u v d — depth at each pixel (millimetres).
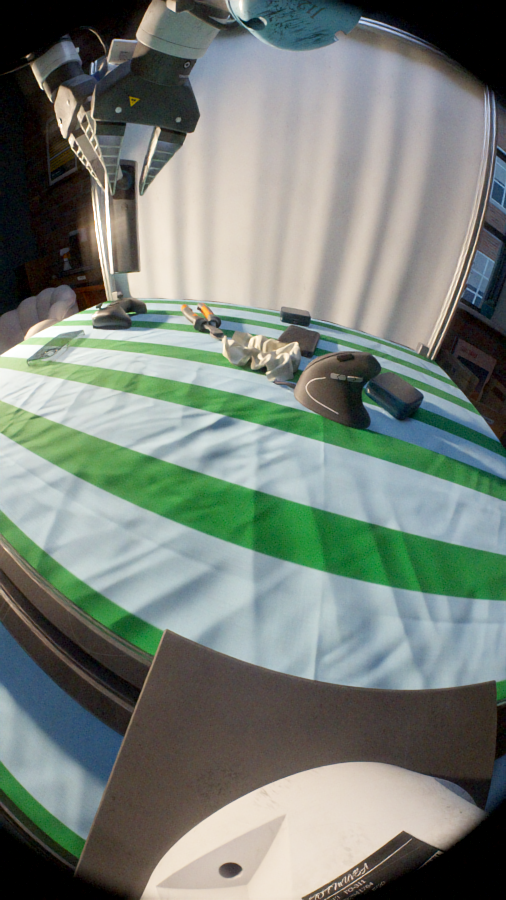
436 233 325
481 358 781
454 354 839
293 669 92
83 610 98
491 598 101
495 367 819
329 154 307
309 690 62
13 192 720
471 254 291
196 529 144
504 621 86
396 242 380
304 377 248
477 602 102
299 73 186
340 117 239
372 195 336
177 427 213
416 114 162
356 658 94
